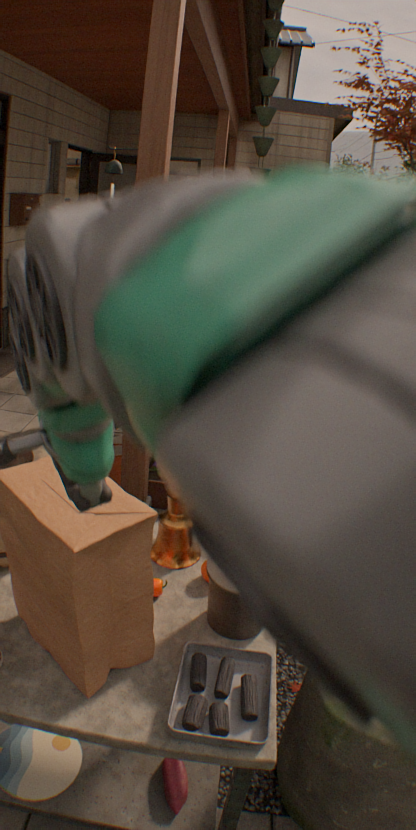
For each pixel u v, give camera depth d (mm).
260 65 3832
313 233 95
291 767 1034
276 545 54
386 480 55
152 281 108
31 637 886
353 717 62
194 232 111
